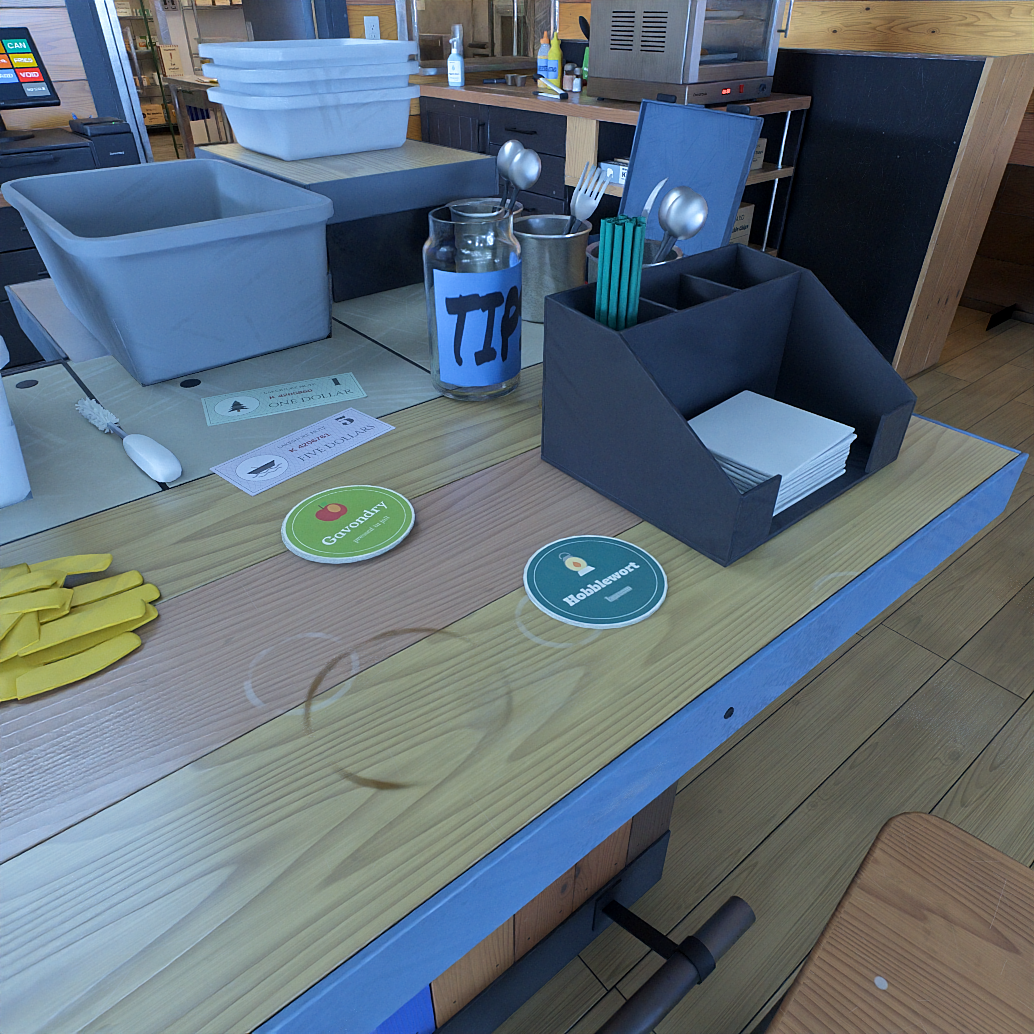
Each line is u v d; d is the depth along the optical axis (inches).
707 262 26.53
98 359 33.19
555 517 22.87
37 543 21.90
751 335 25.41
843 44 159.13
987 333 146.90
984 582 84.36
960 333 146.98
